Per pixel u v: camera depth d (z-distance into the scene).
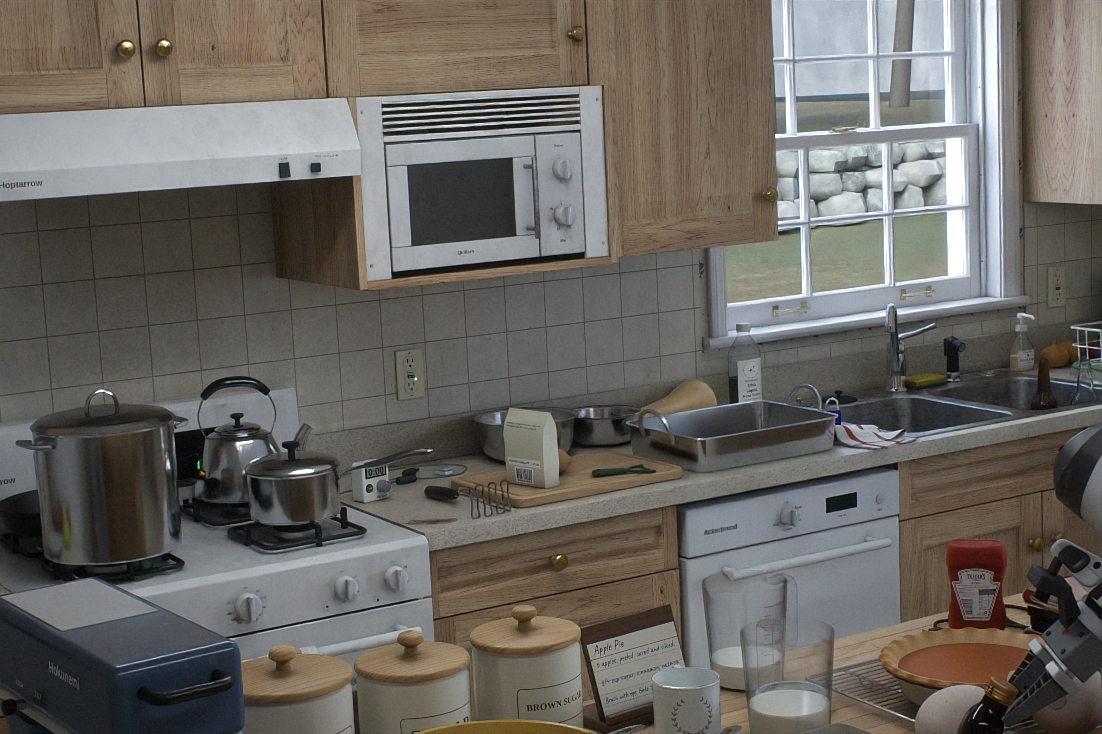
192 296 4.029
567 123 4.171
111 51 3.555
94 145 3.435
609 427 4.398
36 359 3.866
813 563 4.140
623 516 3.942
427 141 3.864
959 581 2.725
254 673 2.218
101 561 3.359
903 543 4.363
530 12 4.022
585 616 3.917
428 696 2.268
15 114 3.386
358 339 4.244
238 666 1.759
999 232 5.256
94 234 3.904
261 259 4.103
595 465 4.116
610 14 4.126
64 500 3.353
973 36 5.252
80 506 3.346
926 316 5.101
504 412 4.433
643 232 4.230
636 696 2.537
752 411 4.497
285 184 4.026
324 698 2.172
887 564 4.329
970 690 2.296
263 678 2.197
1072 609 1.945
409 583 3.630
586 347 4.567
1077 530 4.664
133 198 3.939
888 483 4.300
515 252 3.962
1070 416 4.568
